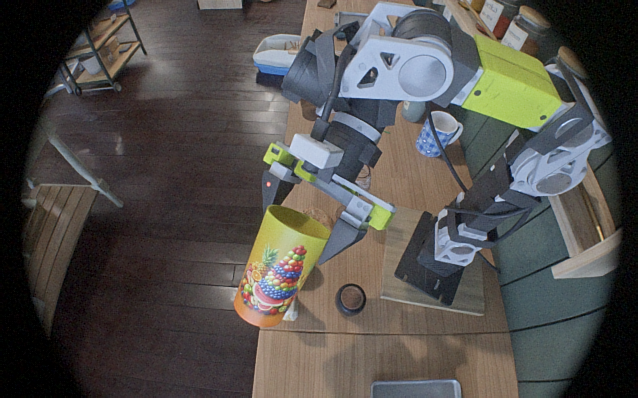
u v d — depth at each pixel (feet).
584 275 0.965
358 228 0.858
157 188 5.508
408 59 0.618
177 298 4.443
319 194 2.111
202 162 5.895
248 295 0.939
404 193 2.155
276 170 1.000
